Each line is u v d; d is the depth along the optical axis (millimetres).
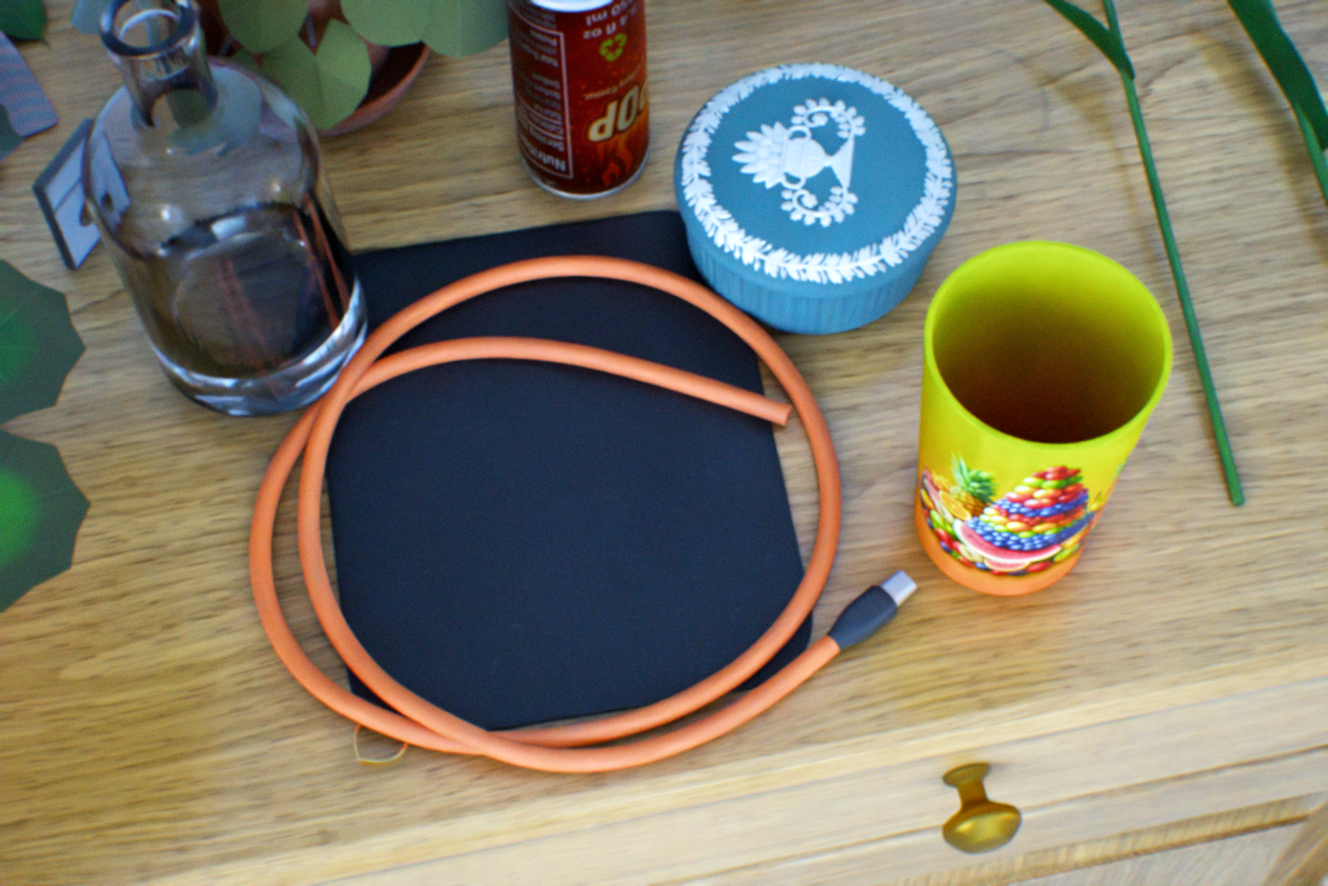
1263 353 884
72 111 945
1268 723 928
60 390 722
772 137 873
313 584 829
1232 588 835
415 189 925
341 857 790
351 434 867
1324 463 860
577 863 898
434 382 878
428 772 802
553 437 866
